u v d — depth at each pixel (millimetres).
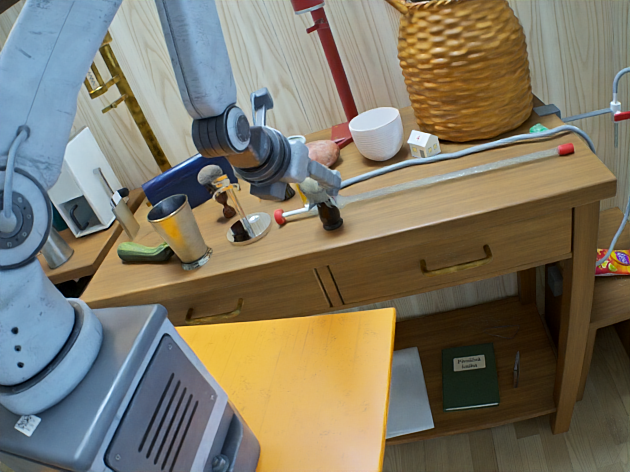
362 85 1032
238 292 802
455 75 727
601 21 876
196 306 832
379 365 511
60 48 291
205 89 388
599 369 1185
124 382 313
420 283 765
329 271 766
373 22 942
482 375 1161
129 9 937
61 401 305
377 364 513
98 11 304
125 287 798
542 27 908
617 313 894
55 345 311
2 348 278
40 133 293
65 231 1169
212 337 646
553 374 1094
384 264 744
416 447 1224
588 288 753
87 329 337
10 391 292
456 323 1369
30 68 278
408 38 763
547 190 621
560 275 1104
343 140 972
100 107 1091
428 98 796
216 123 411
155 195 918
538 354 1164
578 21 885
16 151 274
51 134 300
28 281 298
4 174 272
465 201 669
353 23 947
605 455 968
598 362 1206
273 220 814
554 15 886
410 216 686
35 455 269
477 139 801
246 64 1016
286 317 837
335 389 503
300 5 748
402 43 786
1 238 273
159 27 965
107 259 922
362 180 825
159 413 342
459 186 707
